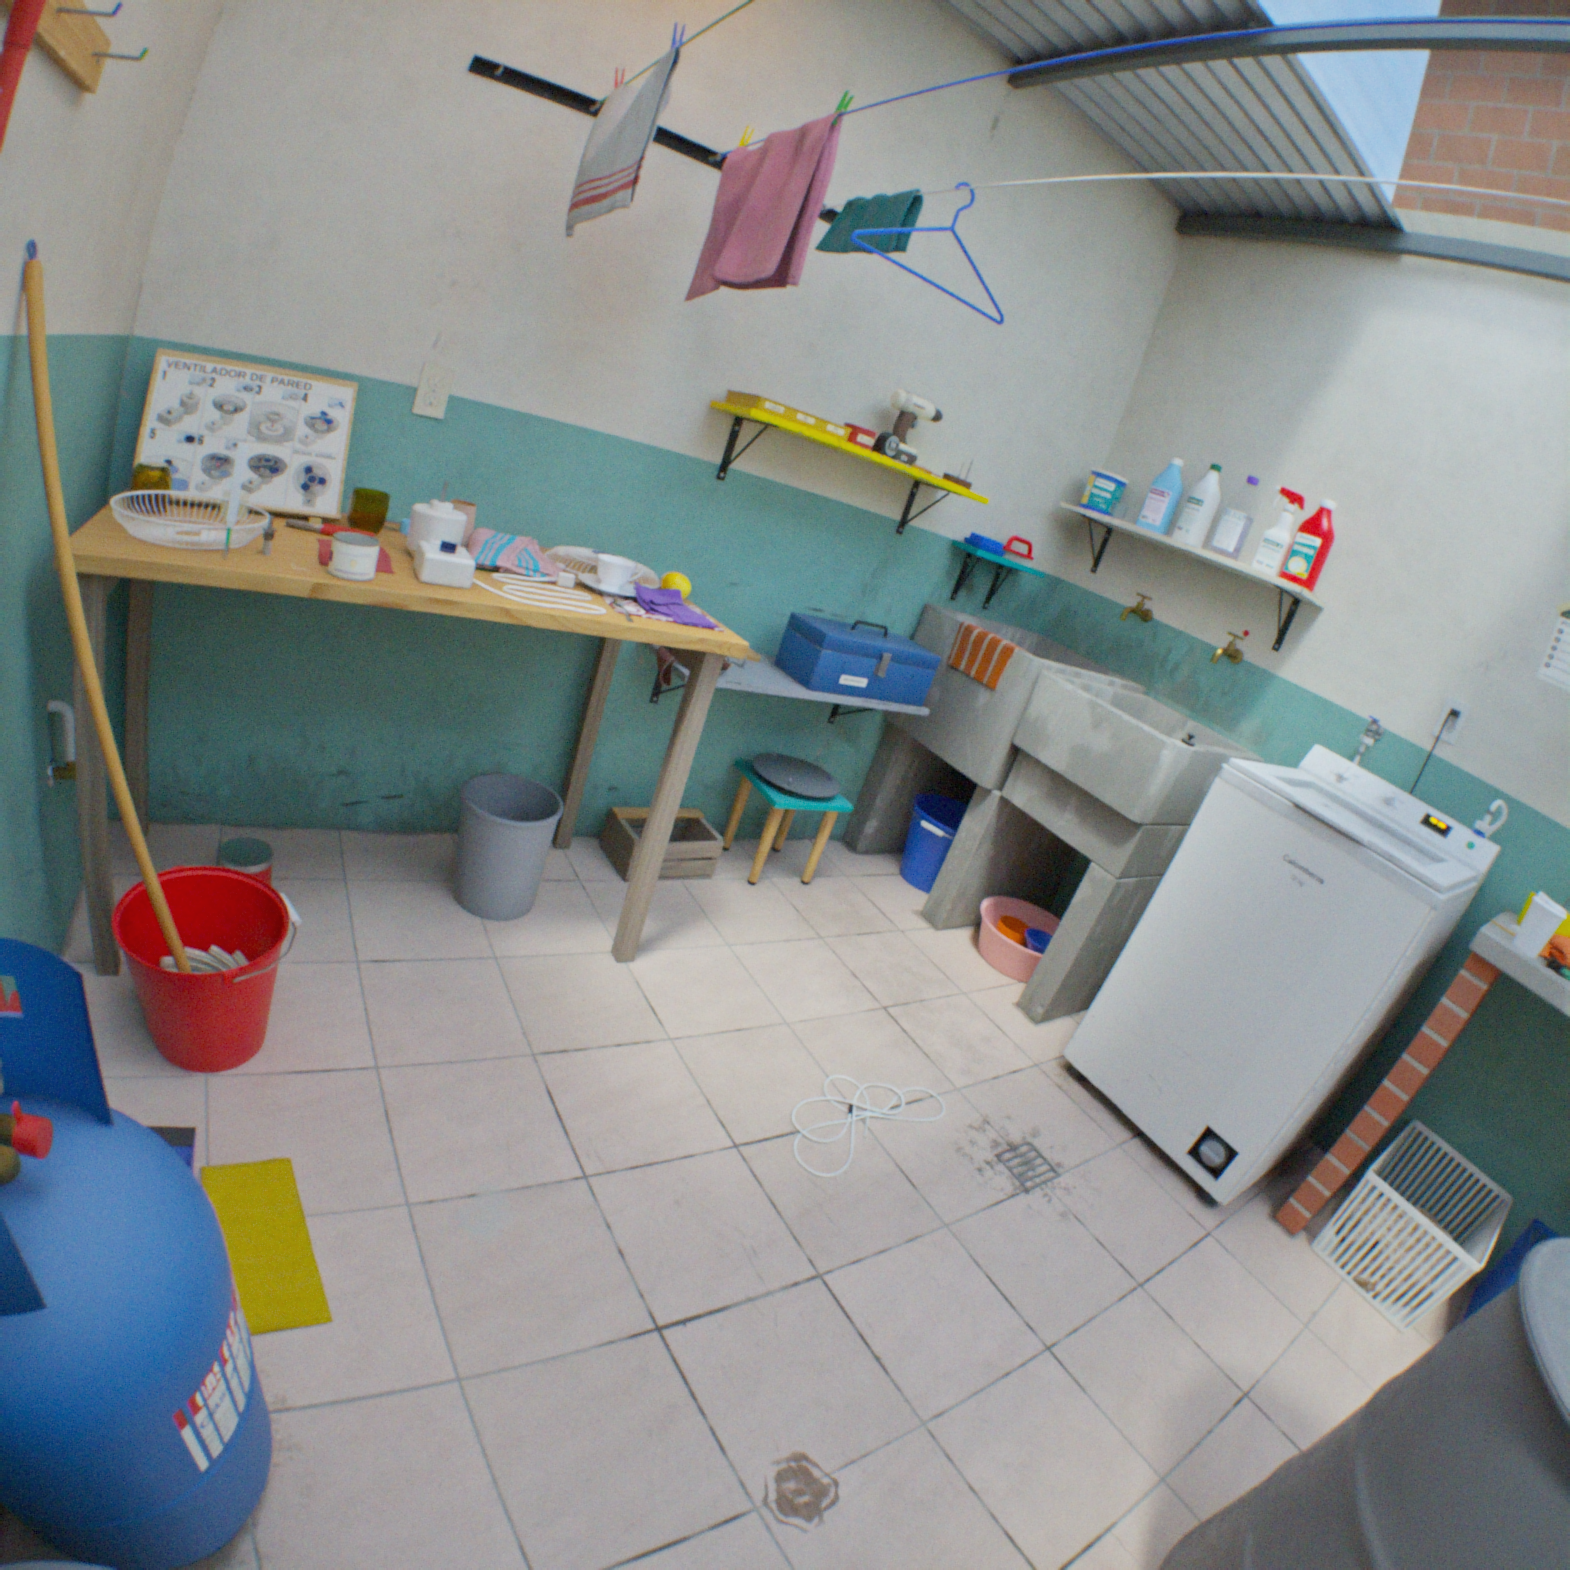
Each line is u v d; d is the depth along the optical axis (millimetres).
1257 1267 1445
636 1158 1331
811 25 1507
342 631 1701
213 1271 470
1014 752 2293
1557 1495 369
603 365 1722
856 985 2061
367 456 1555
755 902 2288
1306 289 2028
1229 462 2283
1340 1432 674
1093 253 2221
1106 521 2443
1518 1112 1498
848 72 1610
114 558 929
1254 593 2222
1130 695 2394
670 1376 970
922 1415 1006
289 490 1392
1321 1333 1286
